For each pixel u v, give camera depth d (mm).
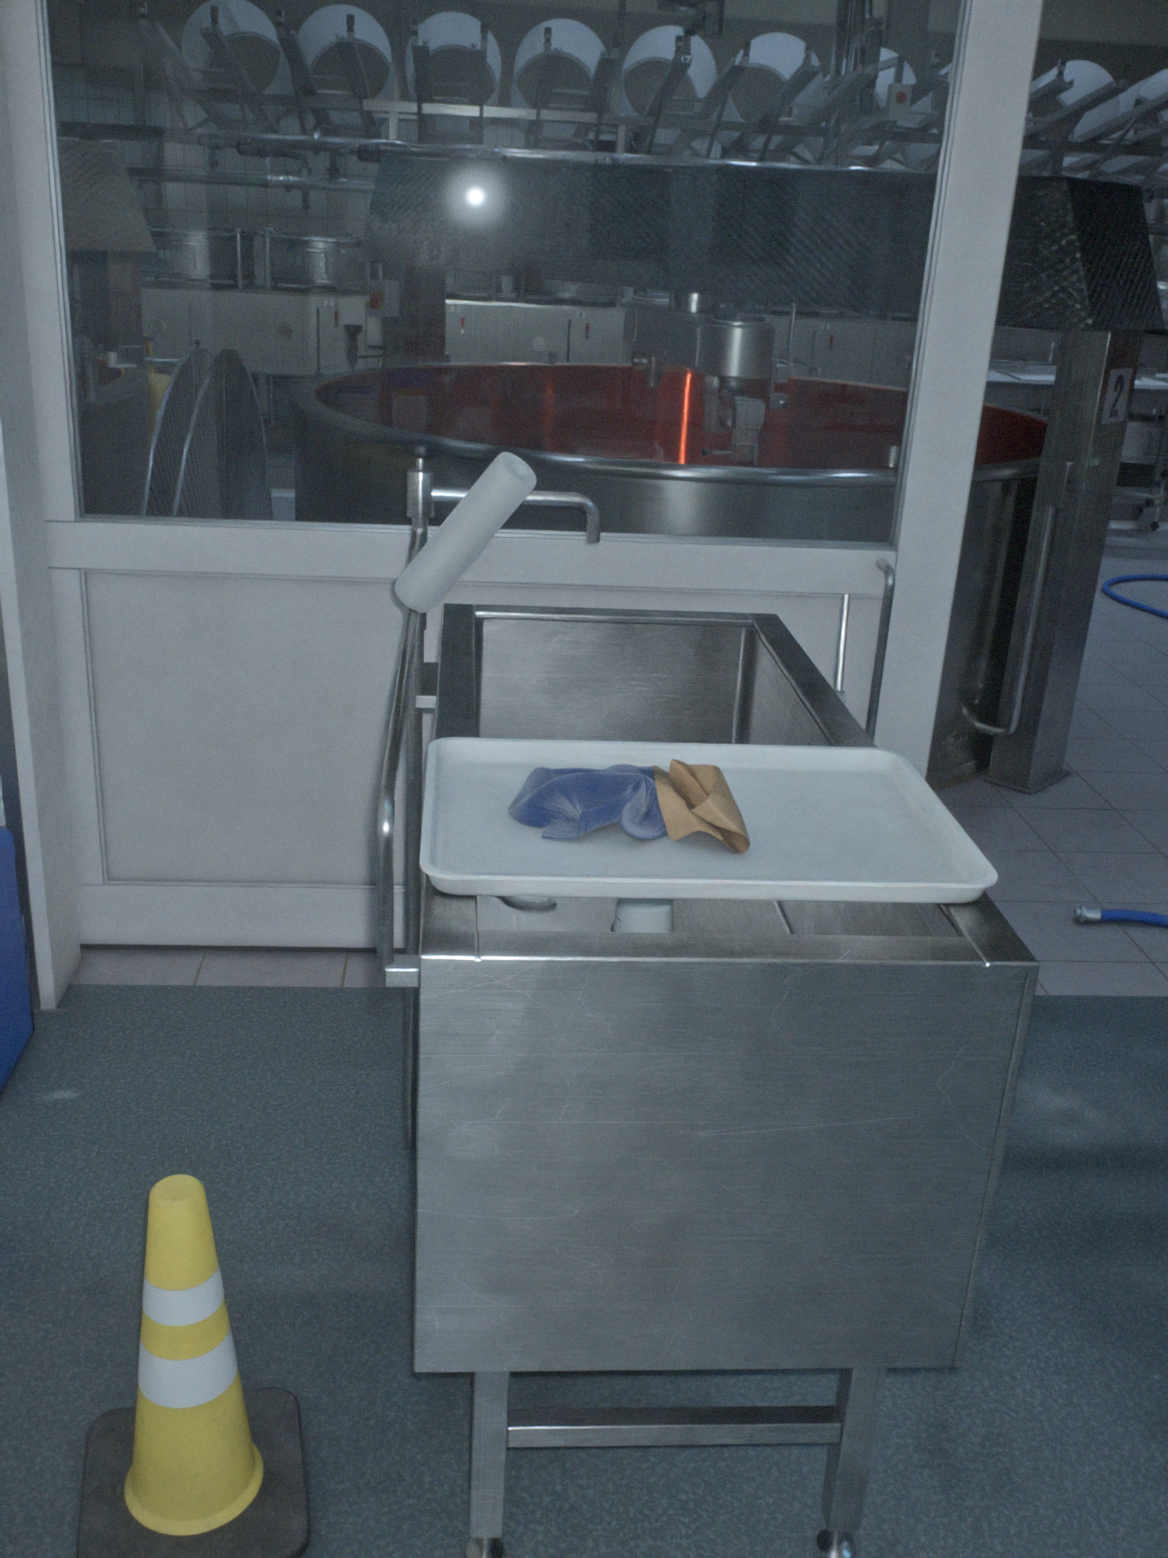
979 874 1517
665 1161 1438
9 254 2434
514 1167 1429
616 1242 1472
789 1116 1428
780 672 2286
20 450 2519
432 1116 1401
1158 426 8342
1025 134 8889
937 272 2652
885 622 2807
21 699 2588
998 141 2575
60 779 2820
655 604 2867
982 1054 1415
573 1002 1363
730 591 2858
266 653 2853
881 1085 1421
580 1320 1506
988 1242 2313
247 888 3024
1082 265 3621
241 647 2845
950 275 2655
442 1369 1519
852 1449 1679
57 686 2784
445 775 1747
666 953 1362
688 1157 1438
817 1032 1393
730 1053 1396
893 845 1617
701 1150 1436
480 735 2558
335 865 3033
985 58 2523
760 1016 1383
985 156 2583
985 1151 1459
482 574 2806
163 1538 1705
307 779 2958
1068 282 3653
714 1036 1388
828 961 1366
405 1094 2430
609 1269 1484
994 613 4081
